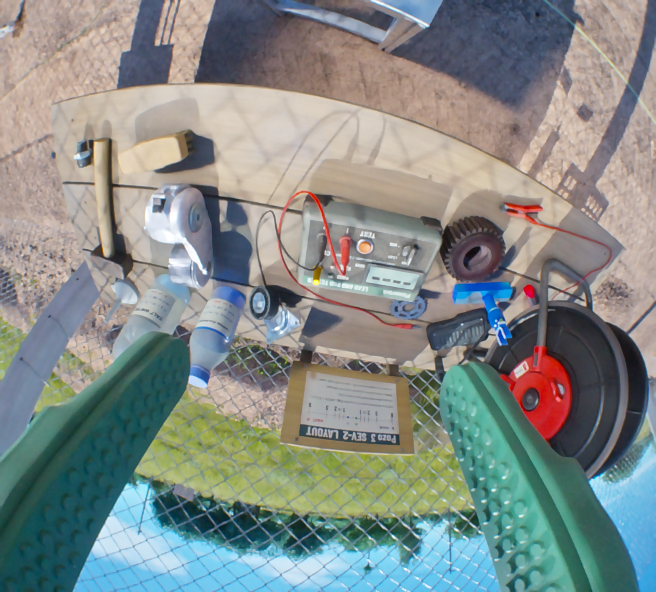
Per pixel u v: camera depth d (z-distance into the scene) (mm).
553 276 421
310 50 636
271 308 450
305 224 337
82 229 408
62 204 997
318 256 310
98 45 489
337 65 669
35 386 479
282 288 489
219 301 461
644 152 560
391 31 378
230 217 394
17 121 574
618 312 1266
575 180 793
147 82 662
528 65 545
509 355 438
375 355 615
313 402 529
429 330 516
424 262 363
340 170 338
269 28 578
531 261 405
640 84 349
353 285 400
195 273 380
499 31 490
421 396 2253
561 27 381
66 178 326
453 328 498
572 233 349
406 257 349
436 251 350
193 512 27919
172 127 293
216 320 431
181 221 310
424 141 300
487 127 746
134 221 399
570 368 292
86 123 264
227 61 651
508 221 361
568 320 321
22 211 987
